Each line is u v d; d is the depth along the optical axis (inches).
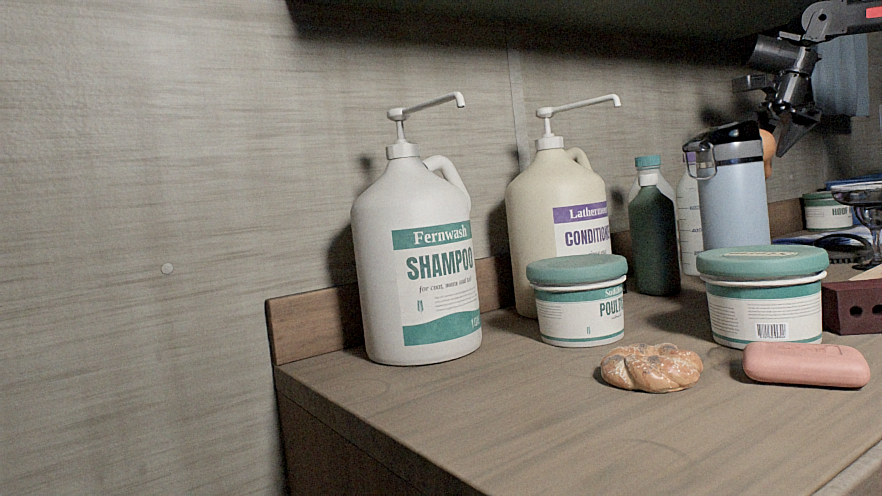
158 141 27.35
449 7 35.23
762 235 28.16
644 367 20.31
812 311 22.90
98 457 25.72
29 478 24.35
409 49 35.31
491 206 38.66
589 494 14.18
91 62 25.87
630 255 45.34
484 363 26.12
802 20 39.75
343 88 32.79
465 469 16.19
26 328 24.36
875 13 39.04
